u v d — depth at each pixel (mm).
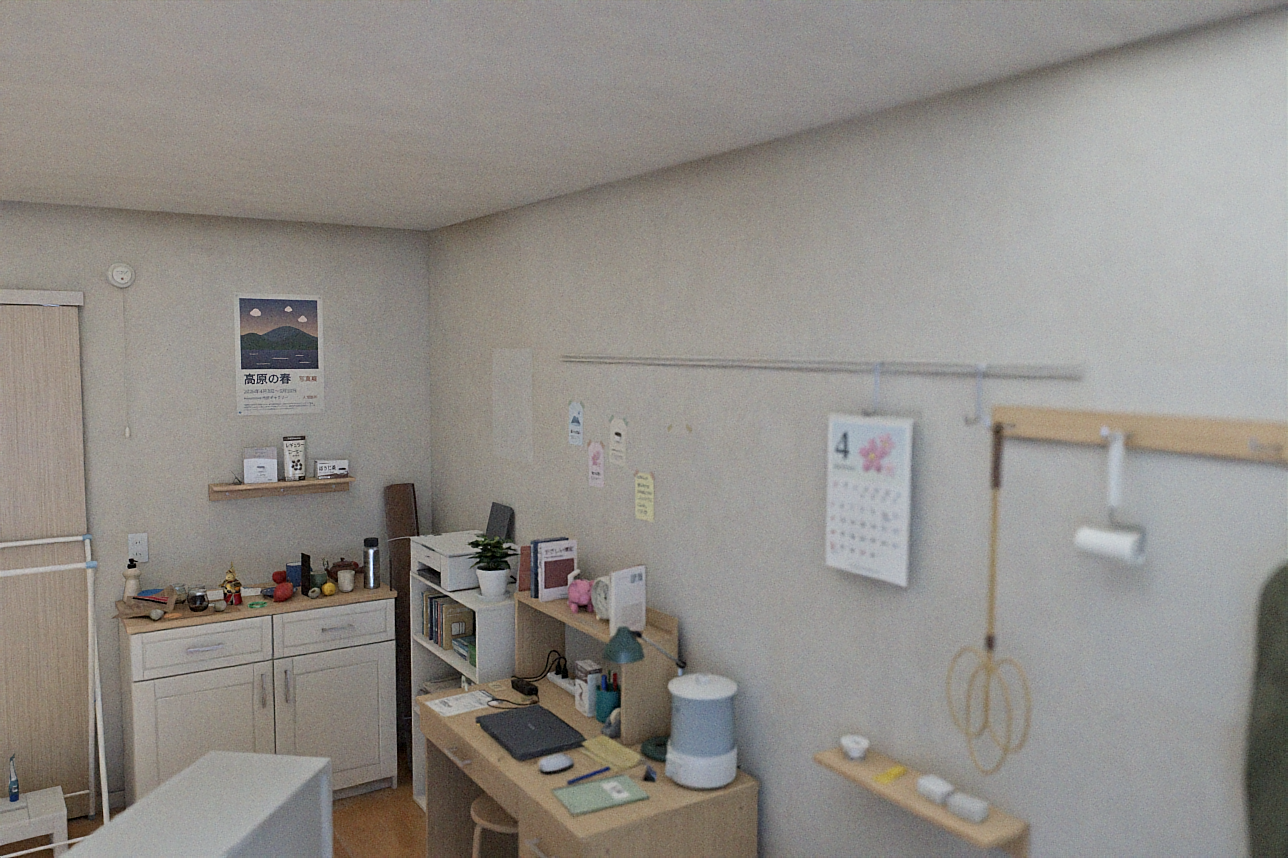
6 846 3650
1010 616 1960
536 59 1821
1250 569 1576
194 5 1540
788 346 2482
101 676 3910
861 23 1610
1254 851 1506
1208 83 1602
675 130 2411
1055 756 1887
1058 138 1831
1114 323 1753
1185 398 1653
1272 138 1525
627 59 1818
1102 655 1797
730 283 2669
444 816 3277
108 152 2720
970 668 2047
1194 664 1657
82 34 1687
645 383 3042
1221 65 1584
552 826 2442
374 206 3749
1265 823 1487
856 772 2169
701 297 2782
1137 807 1752
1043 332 1873
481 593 3565
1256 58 1540
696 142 2551
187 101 2147
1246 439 1560
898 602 2206
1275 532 1543
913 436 2151
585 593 3103
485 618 3423
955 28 1633
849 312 2299
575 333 3401
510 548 3513
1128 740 1761
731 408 2687
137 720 3563
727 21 1603
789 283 2470
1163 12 1551
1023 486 1923
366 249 4376
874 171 2217
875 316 2231
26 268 3680
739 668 2701
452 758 2898
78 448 3771
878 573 2198
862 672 2309
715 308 2730
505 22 1614
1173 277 1662
